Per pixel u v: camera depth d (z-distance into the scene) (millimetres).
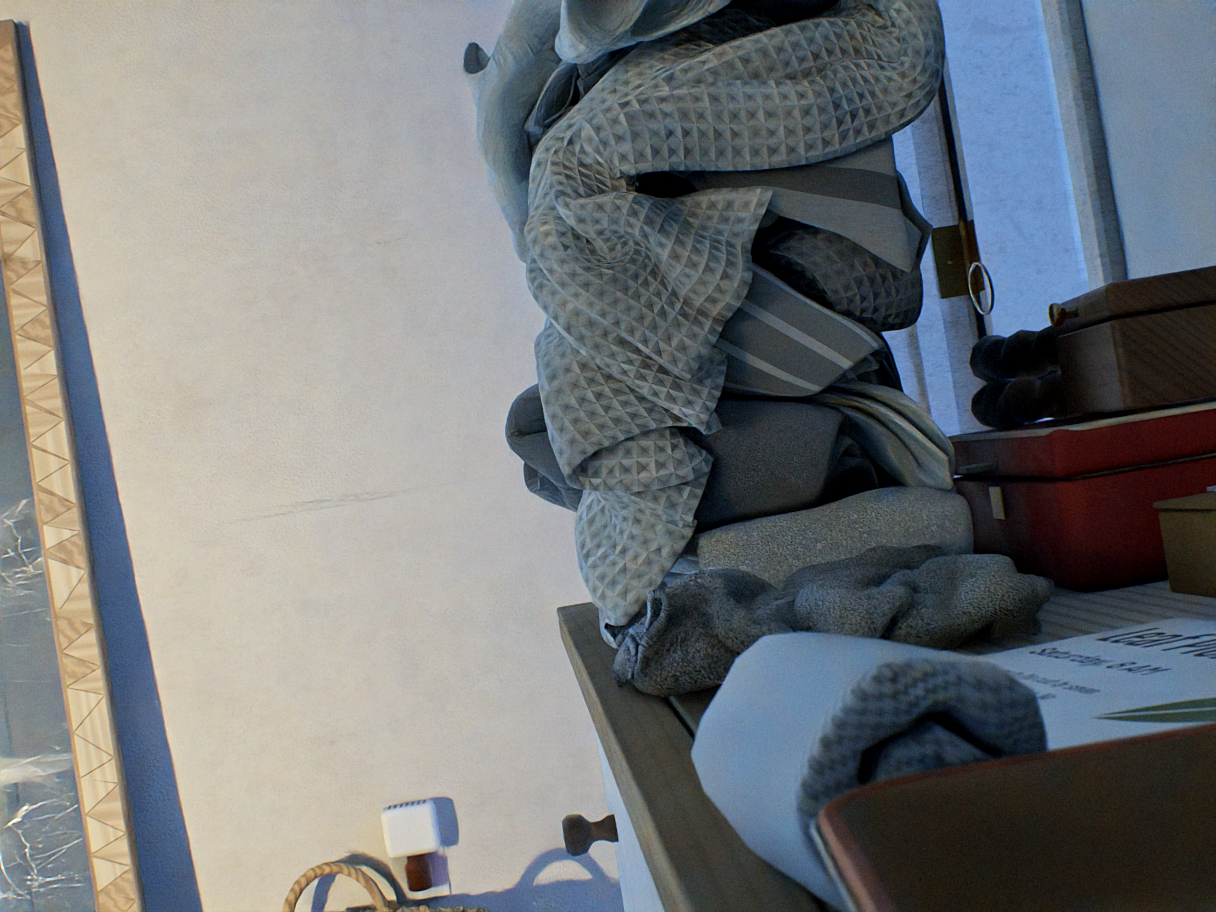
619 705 693
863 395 899
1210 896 297
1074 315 881
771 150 833
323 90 2269
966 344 2211
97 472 2247
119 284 2252
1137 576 804
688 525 821
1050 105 2171
